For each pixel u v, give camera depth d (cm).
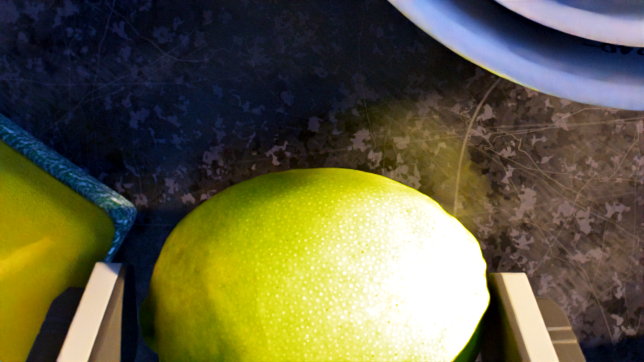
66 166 19.6
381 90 19.7
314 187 16.3
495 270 20.4
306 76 19.7
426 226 16.4
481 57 12.3
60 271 17.9
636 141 19.8
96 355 14.0
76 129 20.0
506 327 16.5
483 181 20.0
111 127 20.0
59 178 19.4
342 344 14.8
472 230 20.2
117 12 19.6
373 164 20.0
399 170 20.0
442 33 12.3
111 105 19.9
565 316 17.3
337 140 19.9
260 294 15.0
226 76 19.7
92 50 19.7
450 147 19.9
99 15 19.6
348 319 14.9
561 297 20.4
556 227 20.2
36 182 18.2
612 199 20.0
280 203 16.0
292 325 14.8
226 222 15.9
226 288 15.1
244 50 19.6
